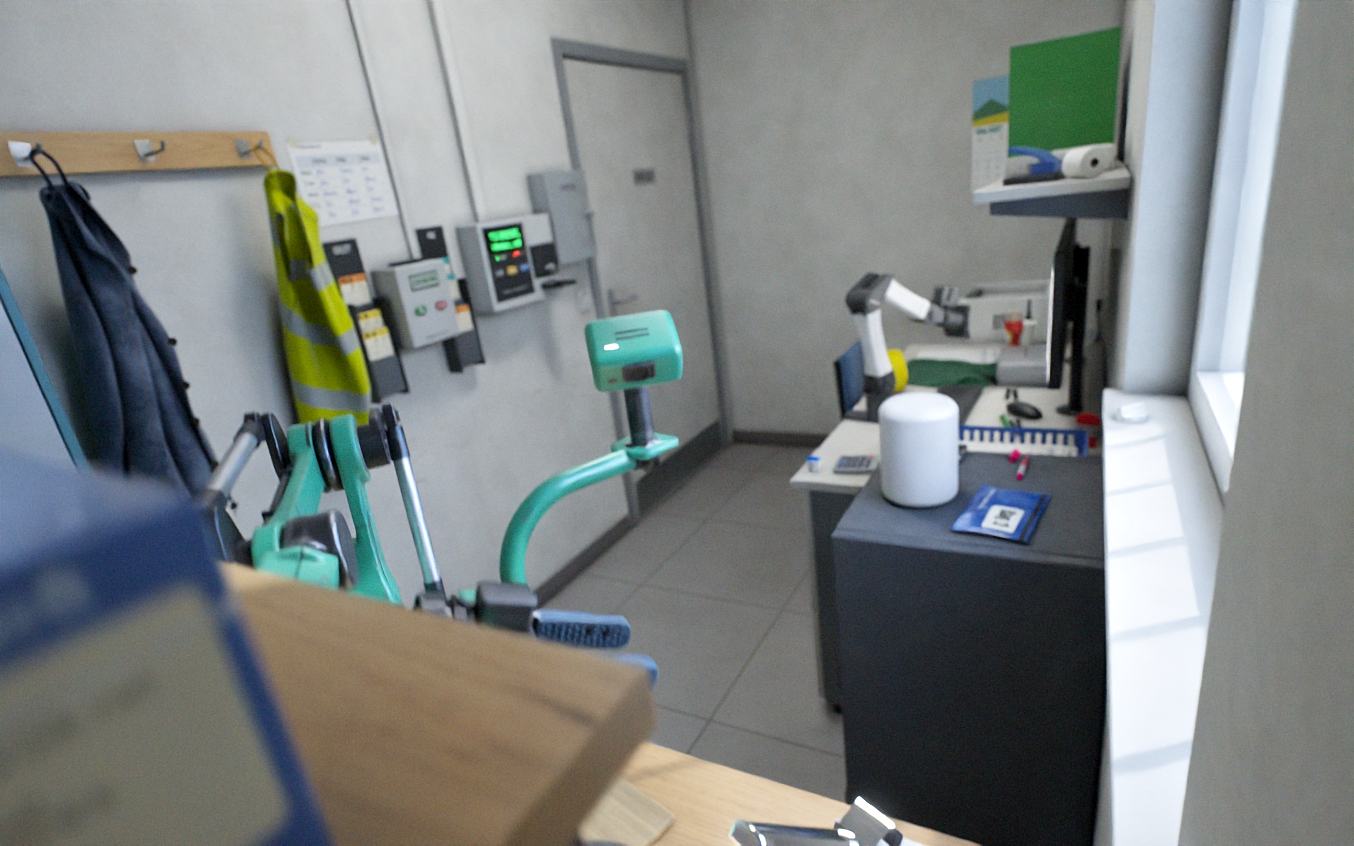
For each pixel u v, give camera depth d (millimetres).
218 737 114
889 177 3372
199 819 113
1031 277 3236
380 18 2057
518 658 211
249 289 1778
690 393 3824
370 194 2058
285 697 208
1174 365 1182
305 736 190
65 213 1329
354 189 2013
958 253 3346
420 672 211
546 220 2580
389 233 2124
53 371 1449
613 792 733
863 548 1266
